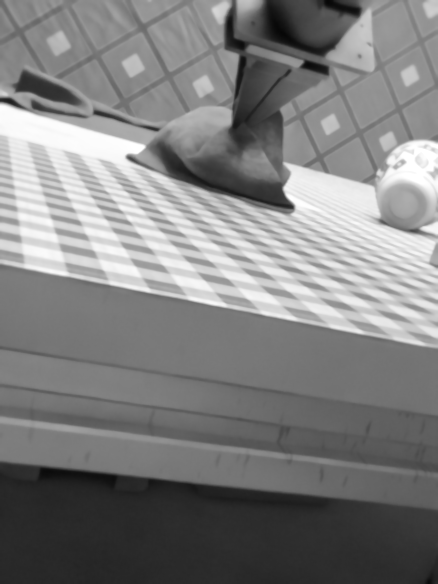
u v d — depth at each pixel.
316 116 1.365
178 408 0.261
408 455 0.307
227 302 0.249
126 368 0.242
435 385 0.276
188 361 0.246
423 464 0.308
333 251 0.436
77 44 1.218
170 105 1.288
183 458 0.268
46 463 0.254
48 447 0.252
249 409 0.269
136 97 1.269
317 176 1.226
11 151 0.465
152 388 0.256
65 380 0.247
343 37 0.515
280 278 0.314
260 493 1.931
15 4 1.176
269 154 0.596
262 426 0.284
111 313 0.233
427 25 1.369
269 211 0.543
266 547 1.732
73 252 0.257
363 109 1.385
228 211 0.478
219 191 0.561
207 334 0.244
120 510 1.711
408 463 0.305
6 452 0.249
